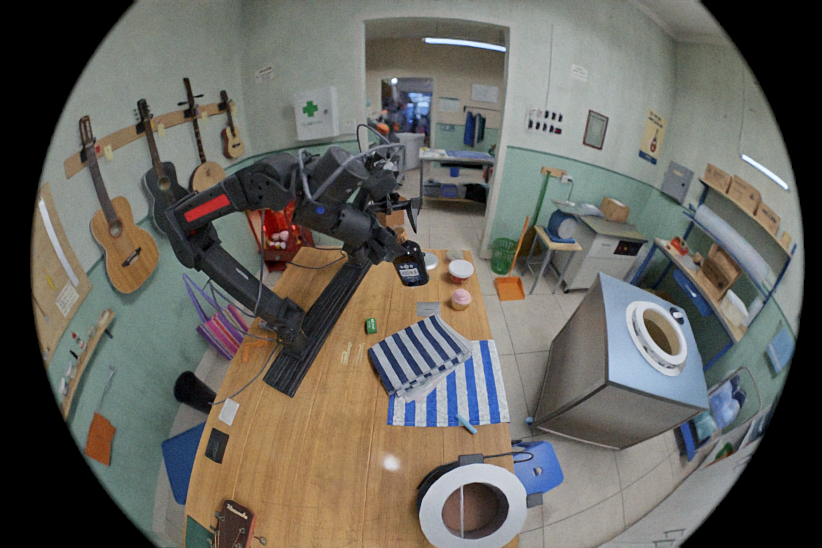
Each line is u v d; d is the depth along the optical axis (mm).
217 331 1095
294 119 1425
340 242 2215
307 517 201
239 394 389
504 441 352
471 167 2893
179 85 559
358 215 309
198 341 1061
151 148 511
